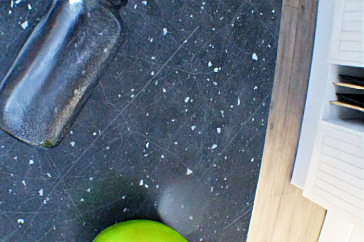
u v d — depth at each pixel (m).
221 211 0.224
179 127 0.186
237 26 0.188
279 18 0.203
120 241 0.149
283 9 1.342
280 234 1.807
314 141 1.457
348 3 1.214
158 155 0.184
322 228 2.054
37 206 0.155
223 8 0.179
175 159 0.191
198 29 0.175
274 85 1.433
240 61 0.196
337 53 1.300
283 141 1.572
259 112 0.216
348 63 1.249
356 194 1.220
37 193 0.153
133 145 0.174
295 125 1.588
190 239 0.216
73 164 0.159
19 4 0.126
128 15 0.153
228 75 0.194
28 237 0.156
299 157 1.642
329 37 1.409
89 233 0.175
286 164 1.637
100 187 0.171
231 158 0.214
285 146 1.591
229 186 0.221
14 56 0.131
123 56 0.158
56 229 0.163
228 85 0.196
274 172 1.603
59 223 0.163
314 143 1.457
